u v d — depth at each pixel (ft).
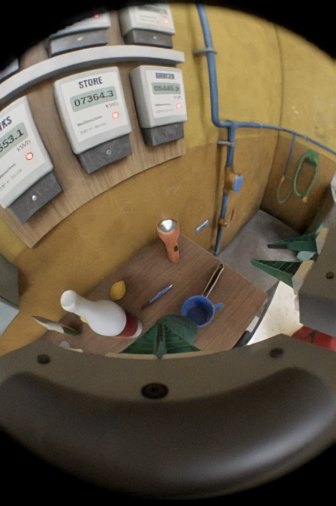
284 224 5.339
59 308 1.309
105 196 1.124
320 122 1.540
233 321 1.252
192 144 1.410
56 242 0.983
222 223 2.791
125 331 0.960
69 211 0.907
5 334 0.696
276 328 1.379
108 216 1.265
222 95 1.087
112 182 1.046
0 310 0.391
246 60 0.618
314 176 2.877
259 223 5.491
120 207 1.307
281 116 2.474
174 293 1.504
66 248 1.089
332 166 2.223
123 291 1.472
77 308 0.588
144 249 1.897
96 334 1.275
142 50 0.258
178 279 1.596
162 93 0.620
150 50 0.277
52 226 0.852
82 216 1.063
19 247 0.710
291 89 1.348
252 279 4.129
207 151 1.644
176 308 1.405
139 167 1.134
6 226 0.554
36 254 0.867
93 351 1.157
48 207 0.755
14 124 0.184
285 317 1.431
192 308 1.375
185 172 1.630
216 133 1.521
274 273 0.394
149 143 0.968
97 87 0.360
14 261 0.703
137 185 1.295
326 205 2.731
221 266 1.608
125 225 1.479
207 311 1.283
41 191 0.576
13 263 0.699
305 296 0.200
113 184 1.064
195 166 1.679
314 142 2.165
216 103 0.944
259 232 5.203
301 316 0.224
